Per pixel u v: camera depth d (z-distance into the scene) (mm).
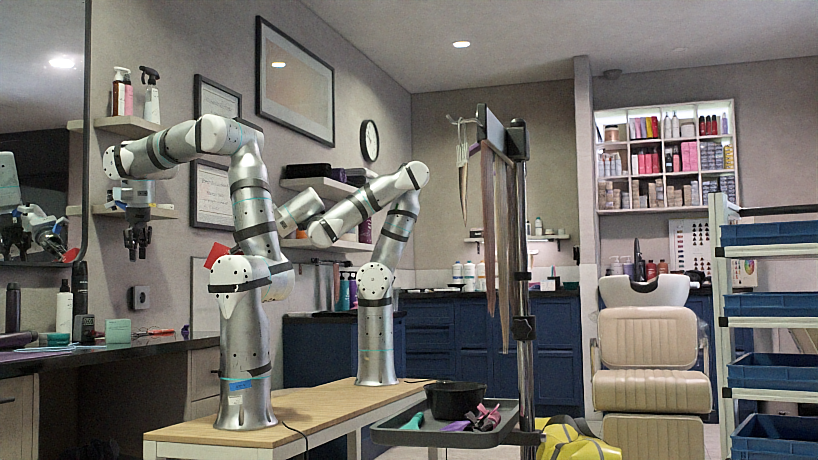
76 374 2407
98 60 2627
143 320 2808
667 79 5810
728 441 2123
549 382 5324
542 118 6065
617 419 3471
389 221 2711
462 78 5956
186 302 3082
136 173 2161
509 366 5412
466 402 1455
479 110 1220
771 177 5551
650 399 3479
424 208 6294
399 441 1266
